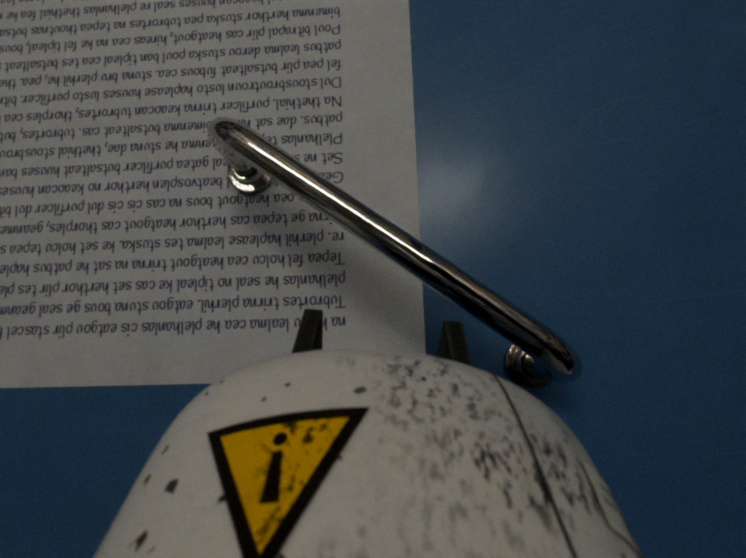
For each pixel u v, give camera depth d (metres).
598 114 0.155
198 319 0.150
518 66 0.160
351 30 0.166
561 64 0.159
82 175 0.162
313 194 0.109
